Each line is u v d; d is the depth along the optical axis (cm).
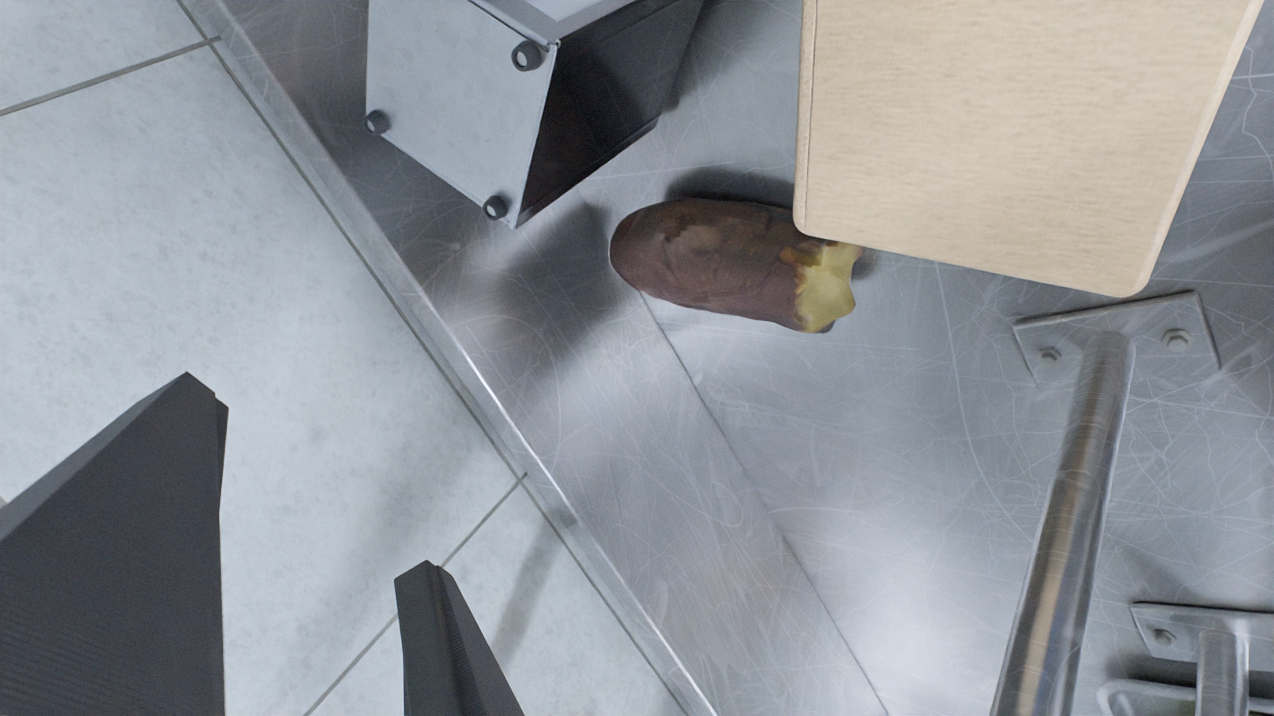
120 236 35.7
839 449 53.5
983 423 45.8
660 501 53.3
